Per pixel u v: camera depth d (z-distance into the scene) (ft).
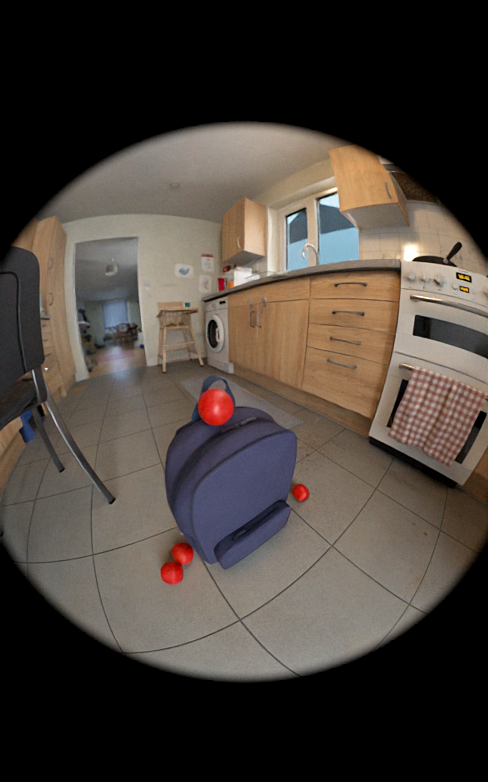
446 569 0.580
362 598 0.774
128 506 1.673
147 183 3.003
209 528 0.931
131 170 1.996
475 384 1.073
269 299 3.824
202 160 2.419
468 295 0.855
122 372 7.341
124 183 2.538
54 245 2.711
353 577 0.983
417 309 1.511
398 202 1.257
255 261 6.173
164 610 0.770
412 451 1.950
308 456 2.554
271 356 4.309
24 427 2.274
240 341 5.287
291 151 1.931
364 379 2.537
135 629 0.528
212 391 0.918
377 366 2.302
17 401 0.758
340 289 2.416
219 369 7.239
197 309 6.250
